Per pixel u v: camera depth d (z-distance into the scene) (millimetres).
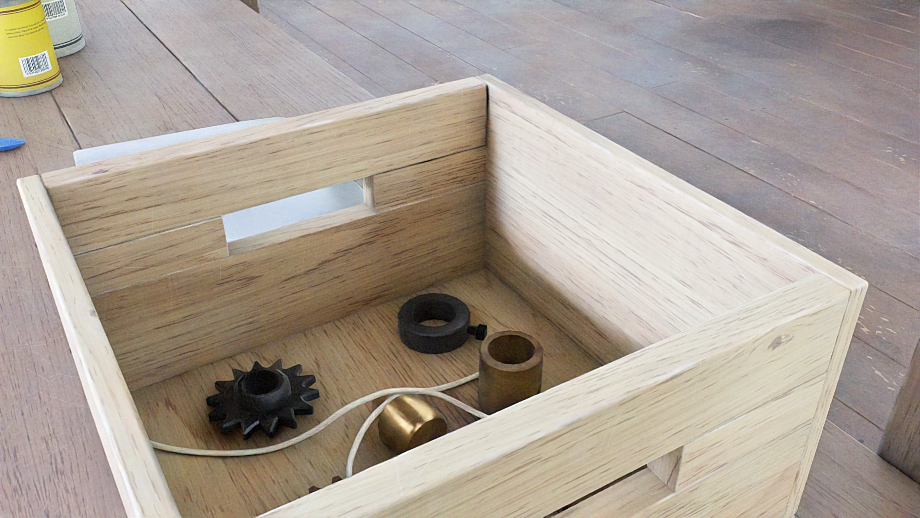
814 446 408
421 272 603
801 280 360
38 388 543
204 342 533
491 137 572
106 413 292
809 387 375
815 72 1587
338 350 555
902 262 1031
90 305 347
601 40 1751
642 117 1410
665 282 458
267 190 506
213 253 507
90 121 907
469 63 1637
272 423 476
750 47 1710
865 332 913
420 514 268
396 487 263
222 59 1072
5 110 934
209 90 983
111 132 883
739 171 1241
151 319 506
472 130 567
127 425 287
